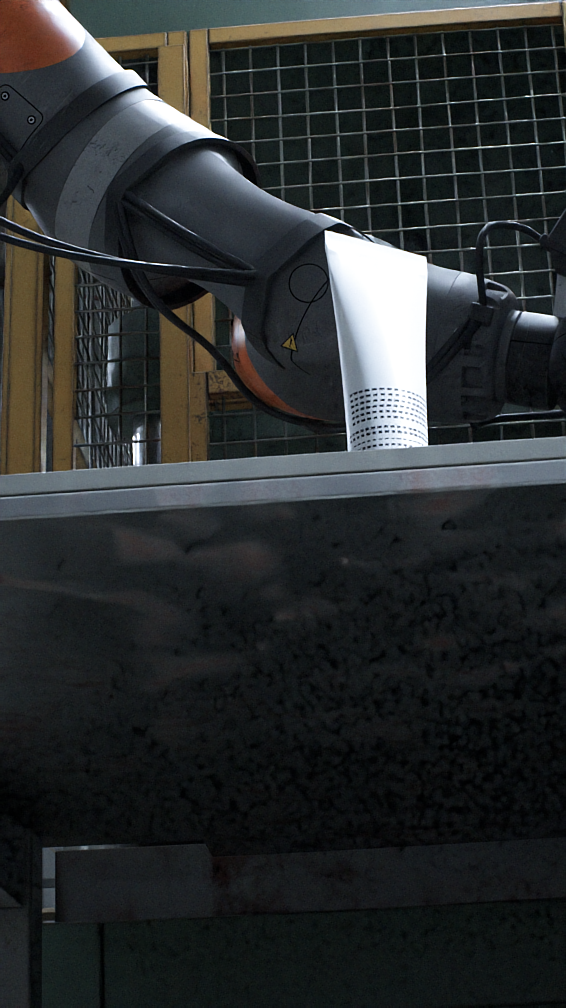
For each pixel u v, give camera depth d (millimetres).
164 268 1269
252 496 867
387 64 1843
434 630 1034
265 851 1506
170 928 1488
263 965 1471
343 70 1850
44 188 1414
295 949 1473
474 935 1464
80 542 903
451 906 1474
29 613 990
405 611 1005
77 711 1149
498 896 1489
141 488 875
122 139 1393
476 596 987
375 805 1382
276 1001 1460
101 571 938
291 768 1282
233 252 1316
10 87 1409
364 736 1217
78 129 1401
